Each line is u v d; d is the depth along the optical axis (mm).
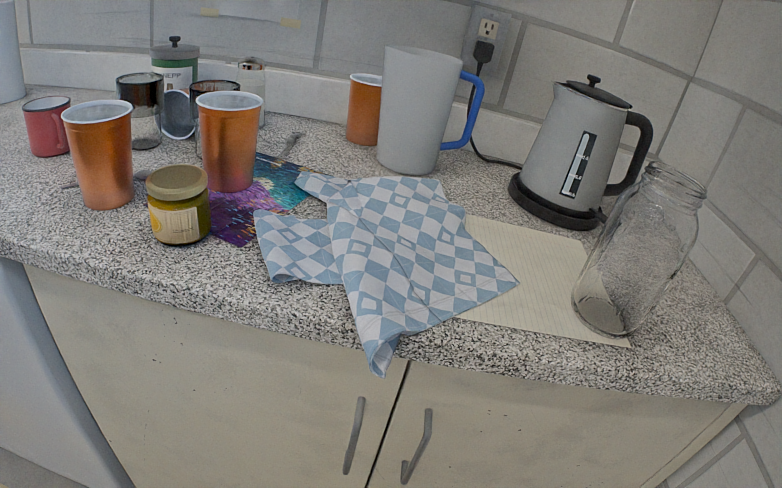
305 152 715
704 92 701
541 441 526
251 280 423
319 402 509
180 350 482
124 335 481
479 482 603
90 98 795
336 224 488
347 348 447
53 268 400
